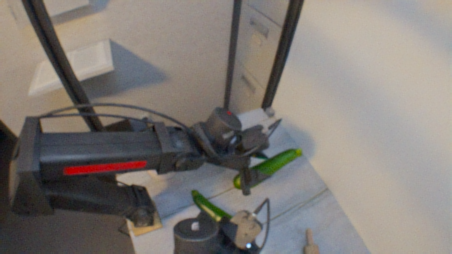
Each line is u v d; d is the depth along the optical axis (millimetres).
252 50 972
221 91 1469
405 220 373
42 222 1128
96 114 280
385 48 330
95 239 1124
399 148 365
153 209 451
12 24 558
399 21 280
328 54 475
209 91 1417
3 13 506
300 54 568
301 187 632
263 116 806
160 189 608
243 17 934
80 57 741
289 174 659
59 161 213
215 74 1319
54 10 569
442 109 256
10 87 729
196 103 1453
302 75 592
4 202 1152
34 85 637
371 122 420
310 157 678
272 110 791
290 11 505
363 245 513
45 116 230
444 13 199
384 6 295
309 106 609
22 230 1062
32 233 1066
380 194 438
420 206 331
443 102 251
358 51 393
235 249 321
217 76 1341
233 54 501
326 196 614
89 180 330
